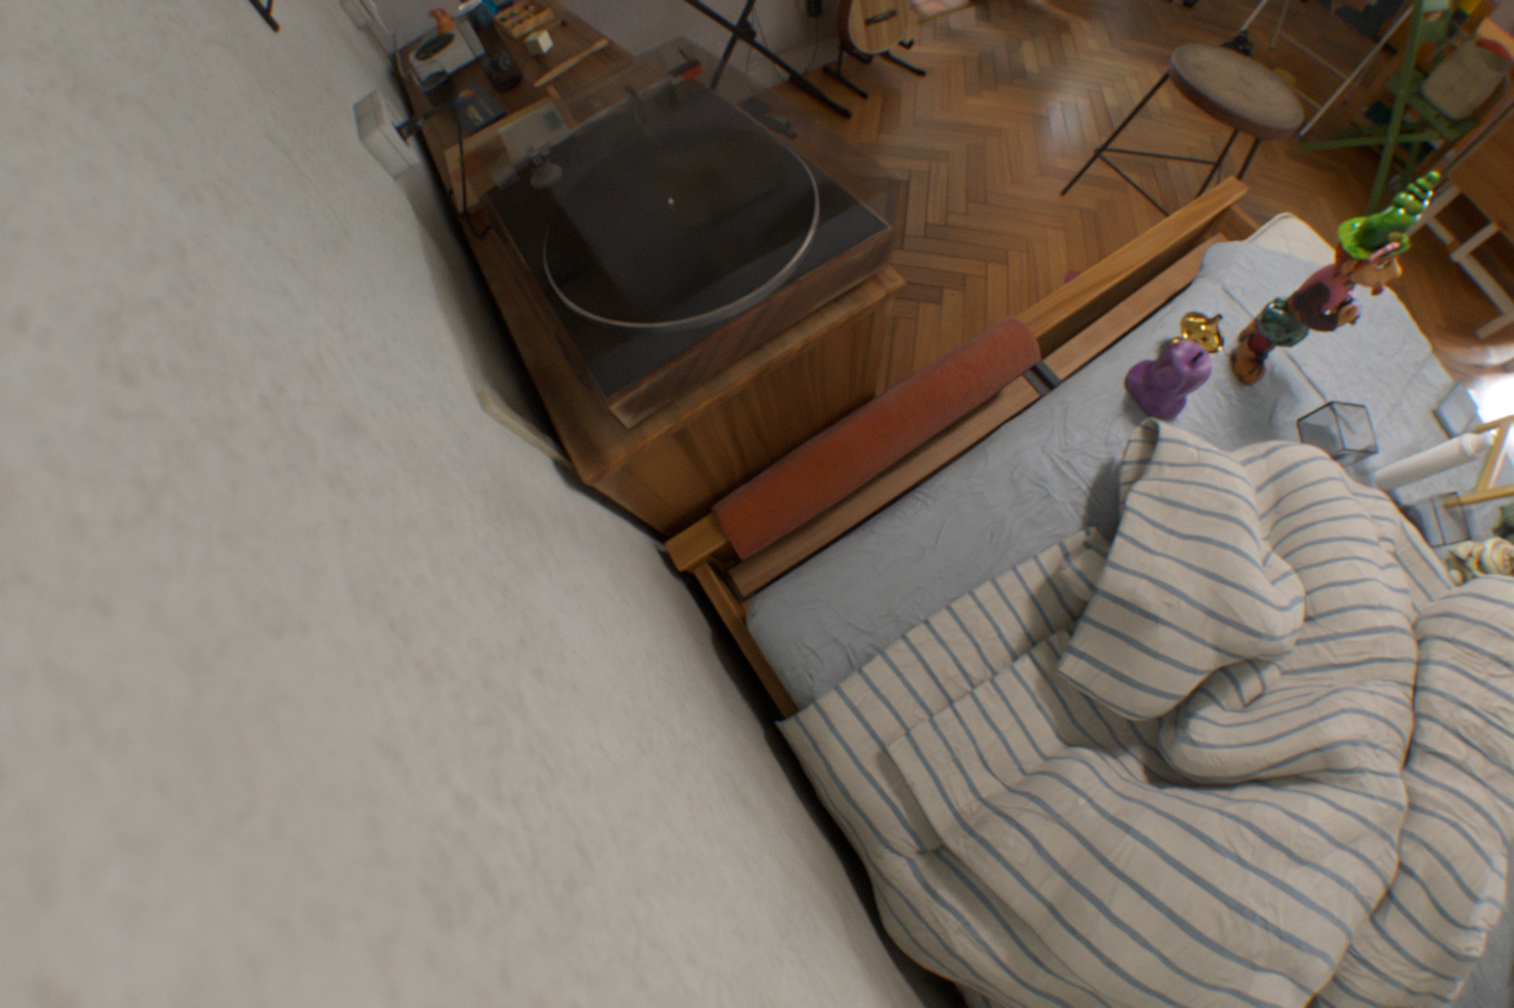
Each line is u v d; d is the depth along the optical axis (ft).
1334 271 1.355
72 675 0.205
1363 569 1.239
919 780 1.653
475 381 1.447
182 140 0.543
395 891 0.346
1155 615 1.384
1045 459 2.105
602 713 0.962
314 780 0.349
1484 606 0.912
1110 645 1.492
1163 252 2.829
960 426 2.846
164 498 0.346
